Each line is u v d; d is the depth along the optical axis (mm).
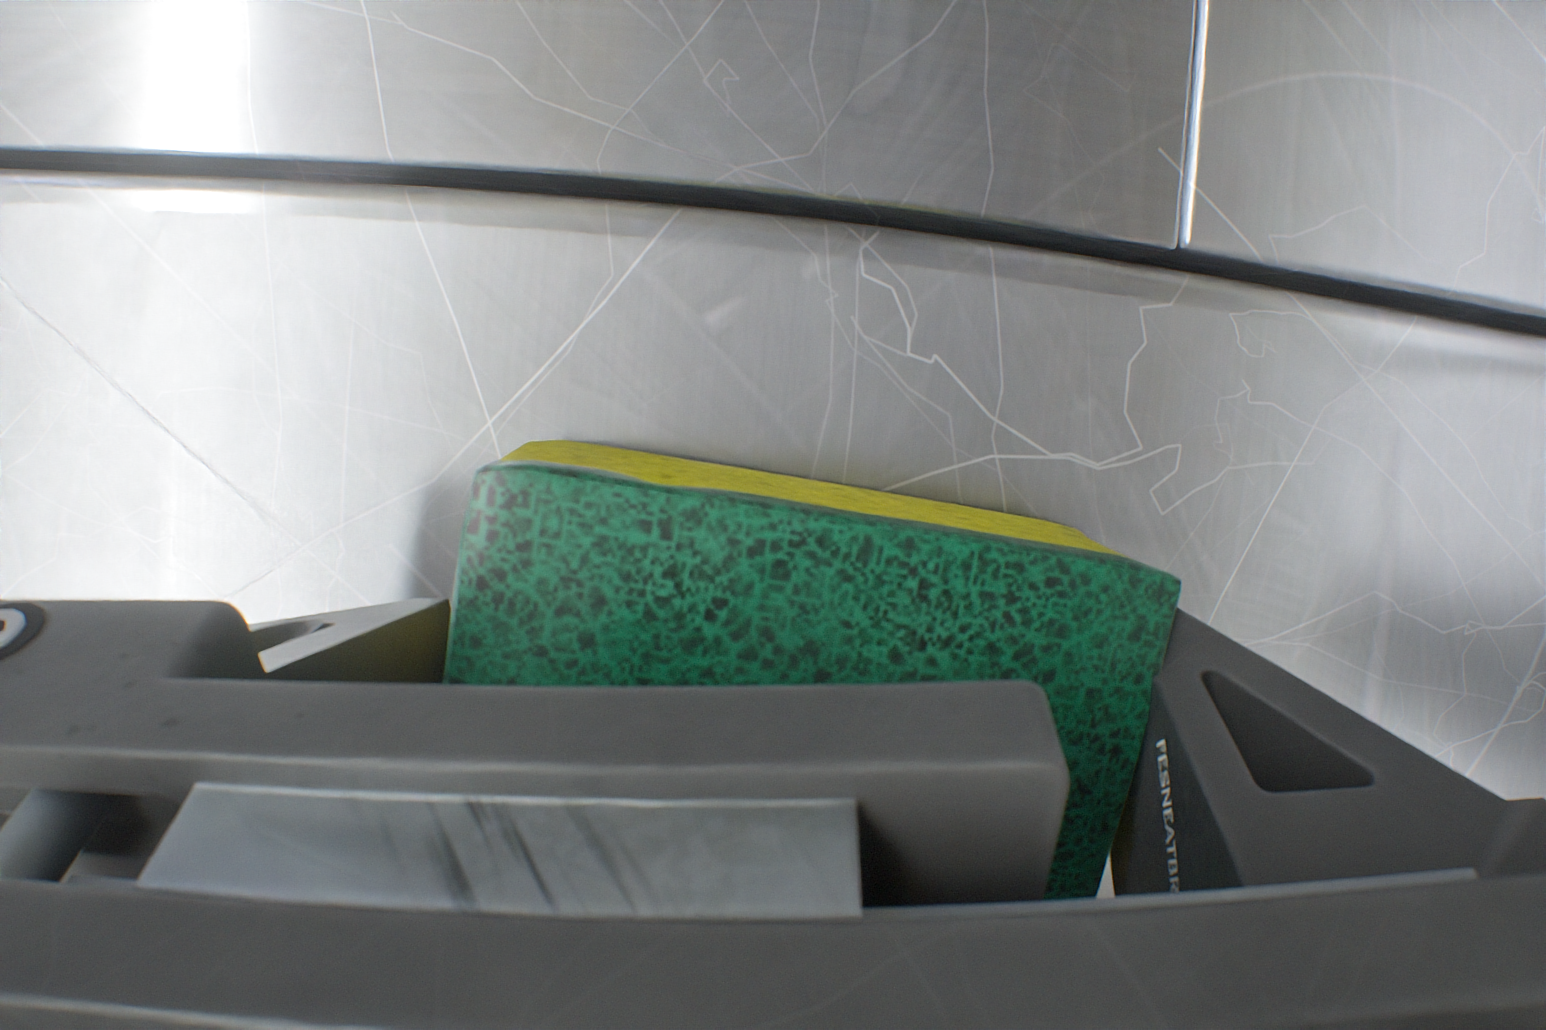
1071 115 120
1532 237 125
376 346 119
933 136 119
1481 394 128
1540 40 121
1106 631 96
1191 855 86
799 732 57
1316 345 126
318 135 115
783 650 93
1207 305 124
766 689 60
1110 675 97
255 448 120
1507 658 134
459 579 90
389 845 53
